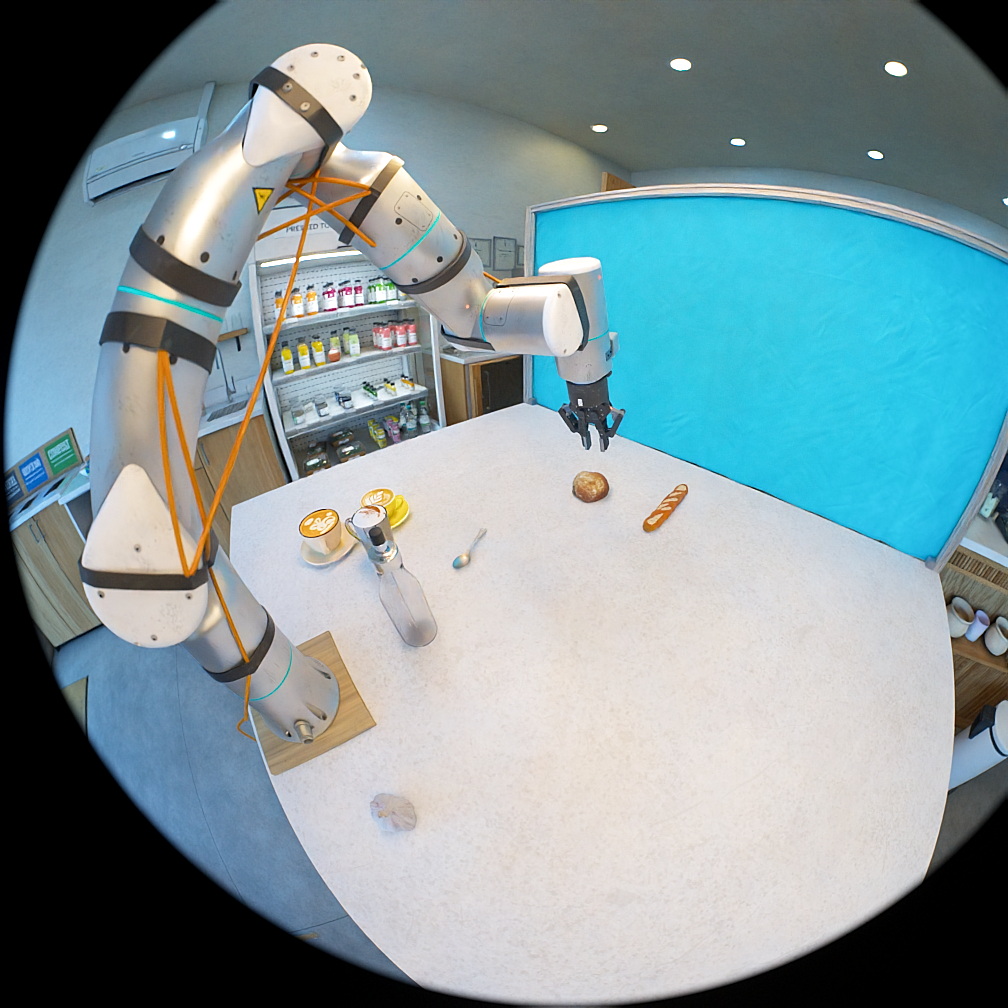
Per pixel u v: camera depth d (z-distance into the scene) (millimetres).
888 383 574
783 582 594
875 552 633
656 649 482
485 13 690
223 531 1147
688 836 196
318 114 111
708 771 280
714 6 515
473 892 123
